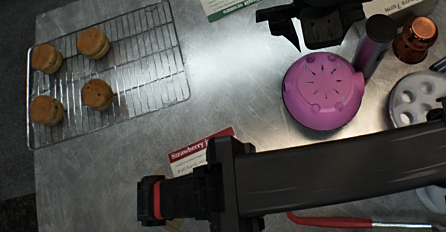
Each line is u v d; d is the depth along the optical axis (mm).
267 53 760
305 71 587
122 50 802
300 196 256
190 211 360
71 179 649
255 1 834
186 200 374
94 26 848
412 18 662
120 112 720
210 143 290
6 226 1358
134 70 771
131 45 785
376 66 588
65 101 745
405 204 568
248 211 257
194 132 683
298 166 268
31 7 2058
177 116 704
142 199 495
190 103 716
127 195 626
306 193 256
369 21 513
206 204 344
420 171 250
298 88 572
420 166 252
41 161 674
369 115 663
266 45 770
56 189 640
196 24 819
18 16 2032
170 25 825
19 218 1378
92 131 683
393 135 268
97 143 687
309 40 388
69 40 834
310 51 751
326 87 568
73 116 724
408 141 263
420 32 638
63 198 629
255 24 802
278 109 691
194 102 717
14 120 1657
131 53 795
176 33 790
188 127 689
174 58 755
